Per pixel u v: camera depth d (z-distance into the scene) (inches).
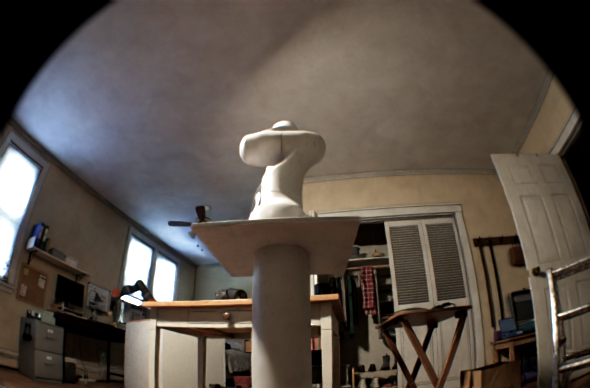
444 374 42.50
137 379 81.34
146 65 69.86
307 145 31.13
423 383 102.12
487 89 75.45
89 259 133.16
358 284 150.84
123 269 161.93
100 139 98.94
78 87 68.51
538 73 57.71
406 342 109.09
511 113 82.94
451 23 53.34
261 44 69.51
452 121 96.17
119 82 73.46
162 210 163.65
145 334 83.50
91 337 127.69
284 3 54.99
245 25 61.94
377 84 84.32
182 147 113.81
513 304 99.99
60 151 98.21
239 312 49.51
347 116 100.70
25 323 73.58
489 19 46.00
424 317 50.43
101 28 48.77
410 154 119.77
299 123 104.96
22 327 77.14
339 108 96.89
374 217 128.01
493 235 113.30
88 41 51.38
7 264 75.06
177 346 80.21
